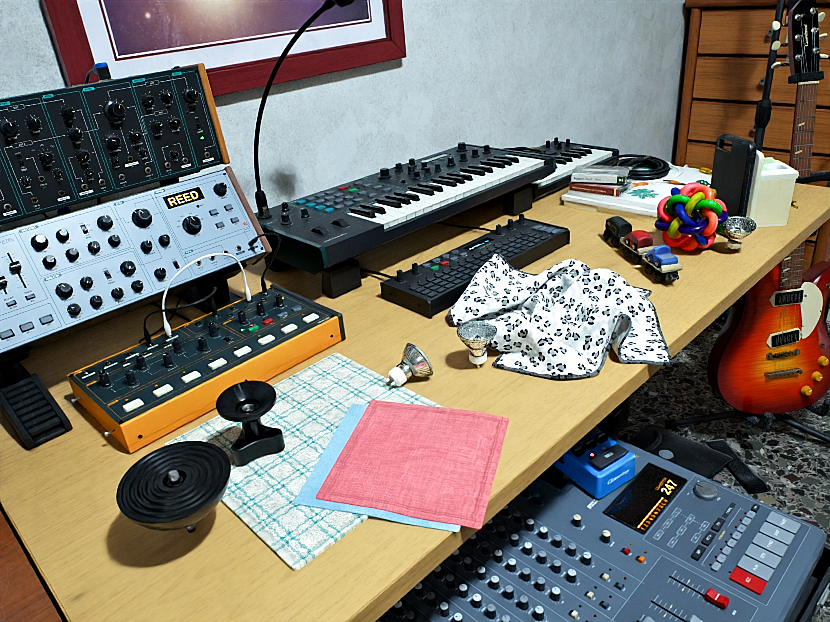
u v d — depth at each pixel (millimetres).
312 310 903
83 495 664
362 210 1073
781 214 1119
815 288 1563
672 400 1927
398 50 1371
